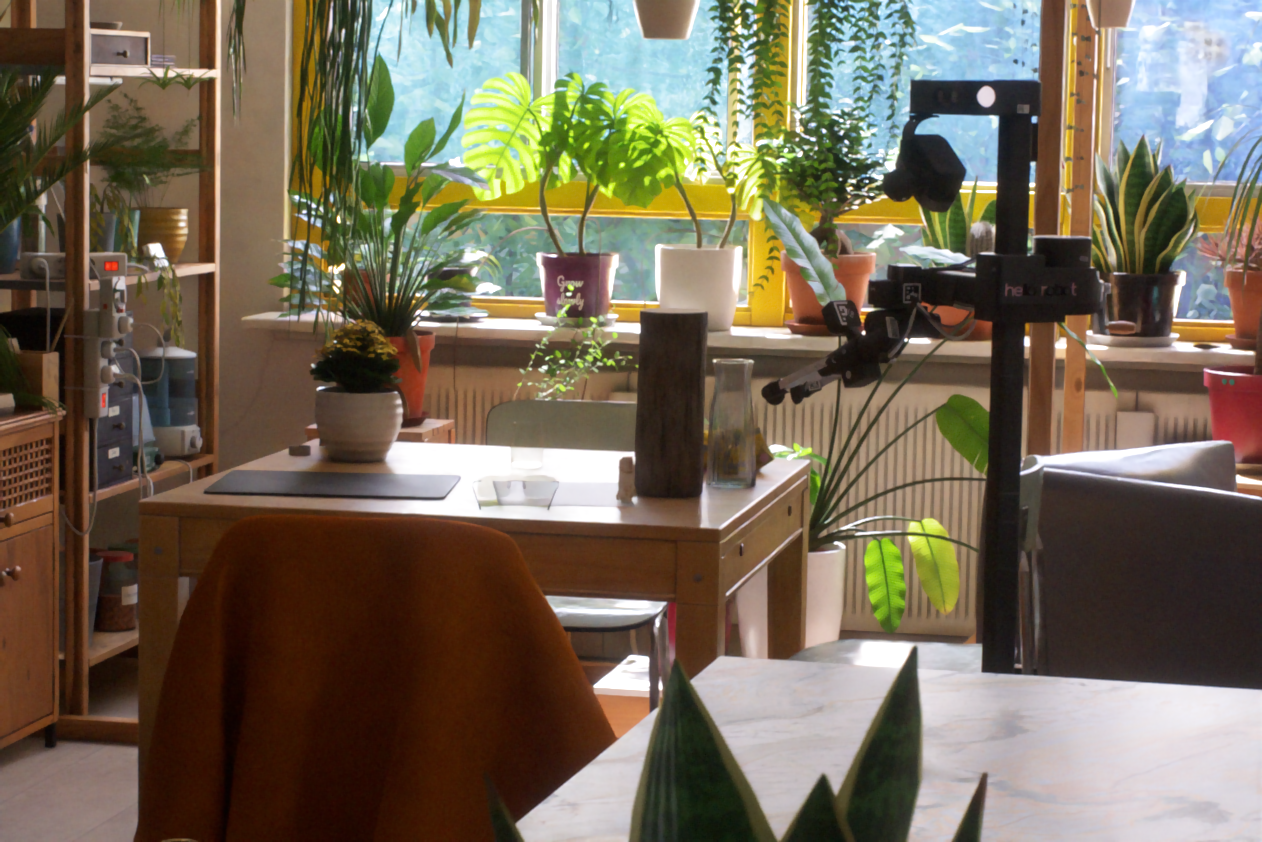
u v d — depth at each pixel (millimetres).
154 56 7105
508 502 4848
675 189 7612
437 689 4118
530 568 4682
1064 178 7453
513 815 4219
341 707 4213
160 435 7274
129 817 5953
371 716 4221
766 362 7559
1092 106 7044
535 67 7669
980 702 3338
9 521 6201
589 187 7552
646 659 6921
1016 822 2791
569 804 2827
